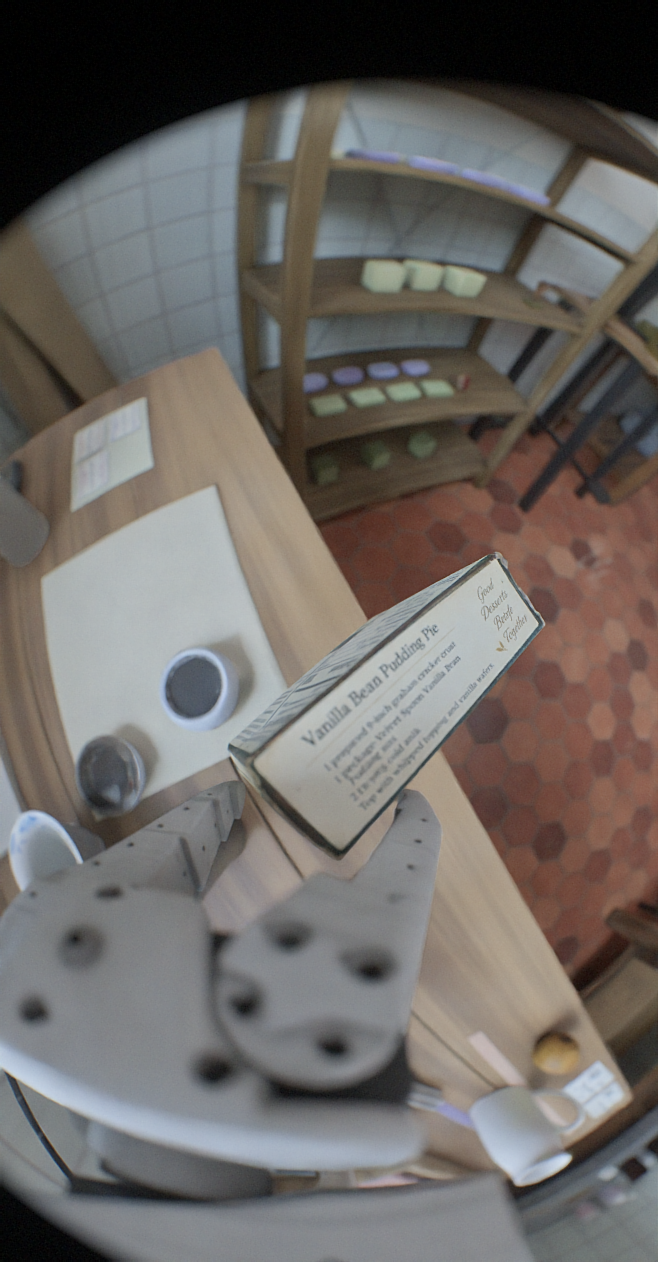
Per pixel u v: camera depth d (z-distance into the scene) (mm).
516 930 278
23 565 192
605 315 459
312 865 244
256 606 254
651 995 864
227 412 260
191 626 239
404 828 82
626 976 1024
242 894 228
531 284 593
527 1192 279
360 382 732
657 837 1420
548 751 1299
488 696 1259
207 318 414
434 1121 228
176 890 59
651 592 1573
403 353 787
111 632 220
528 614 124
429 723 95
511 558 1355
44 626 200
